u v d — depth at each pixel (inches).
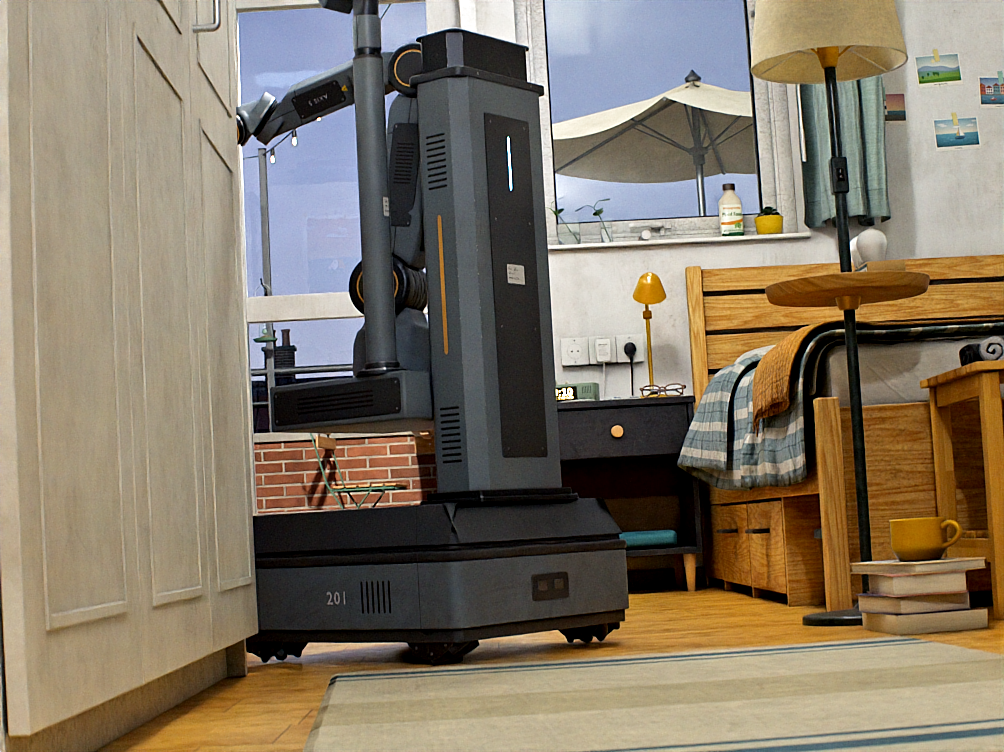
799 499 161.95
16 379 57.25
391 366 121.54
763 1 136.15
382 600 117.63
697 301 223.66
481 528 117.23
